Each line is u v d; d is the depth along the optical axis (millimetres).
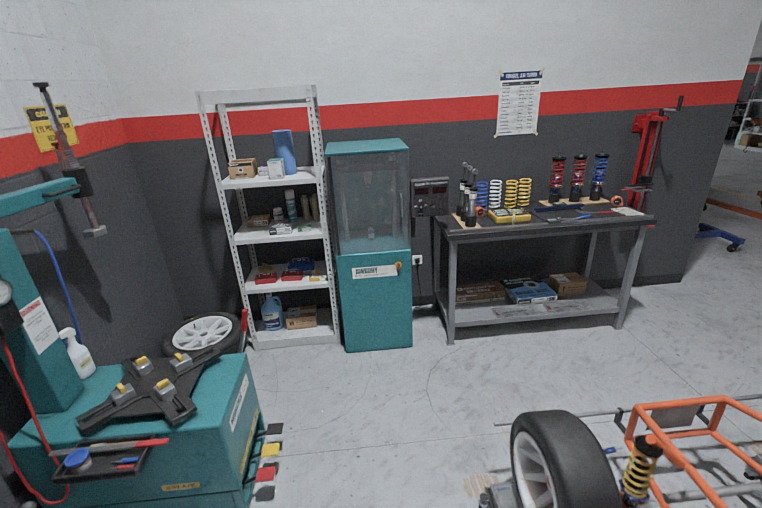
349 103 2633
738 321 2904
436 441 2091
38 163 1859
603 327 2926
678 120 2861
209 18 2370
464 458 1990
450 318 2737
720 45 2669
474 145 2817
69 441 1501
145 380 1702
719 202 4830
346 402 2380
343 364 2702
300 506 1809
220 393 1687
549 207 2720
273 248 3023
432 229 3064
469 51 2560
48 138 1930
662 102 2798
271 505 1821
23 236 1743
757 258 3797
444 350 2781
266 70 2511
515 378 2489
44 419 1605
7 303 1381
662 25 2588
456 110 2707
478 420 2203
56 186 1652
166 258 2987
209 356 1832
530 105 2731
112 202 2401
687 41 2642
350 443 2109
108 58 2414
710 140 2944
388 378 2552
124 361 1832
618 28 2574
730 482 1803
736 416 2134
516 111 2741
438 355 2735
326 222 2528
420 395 2400
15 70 1772
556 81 2681
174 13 2346
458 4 2445
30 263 1769
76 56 2184
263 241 2550
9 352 1400
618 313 2850
